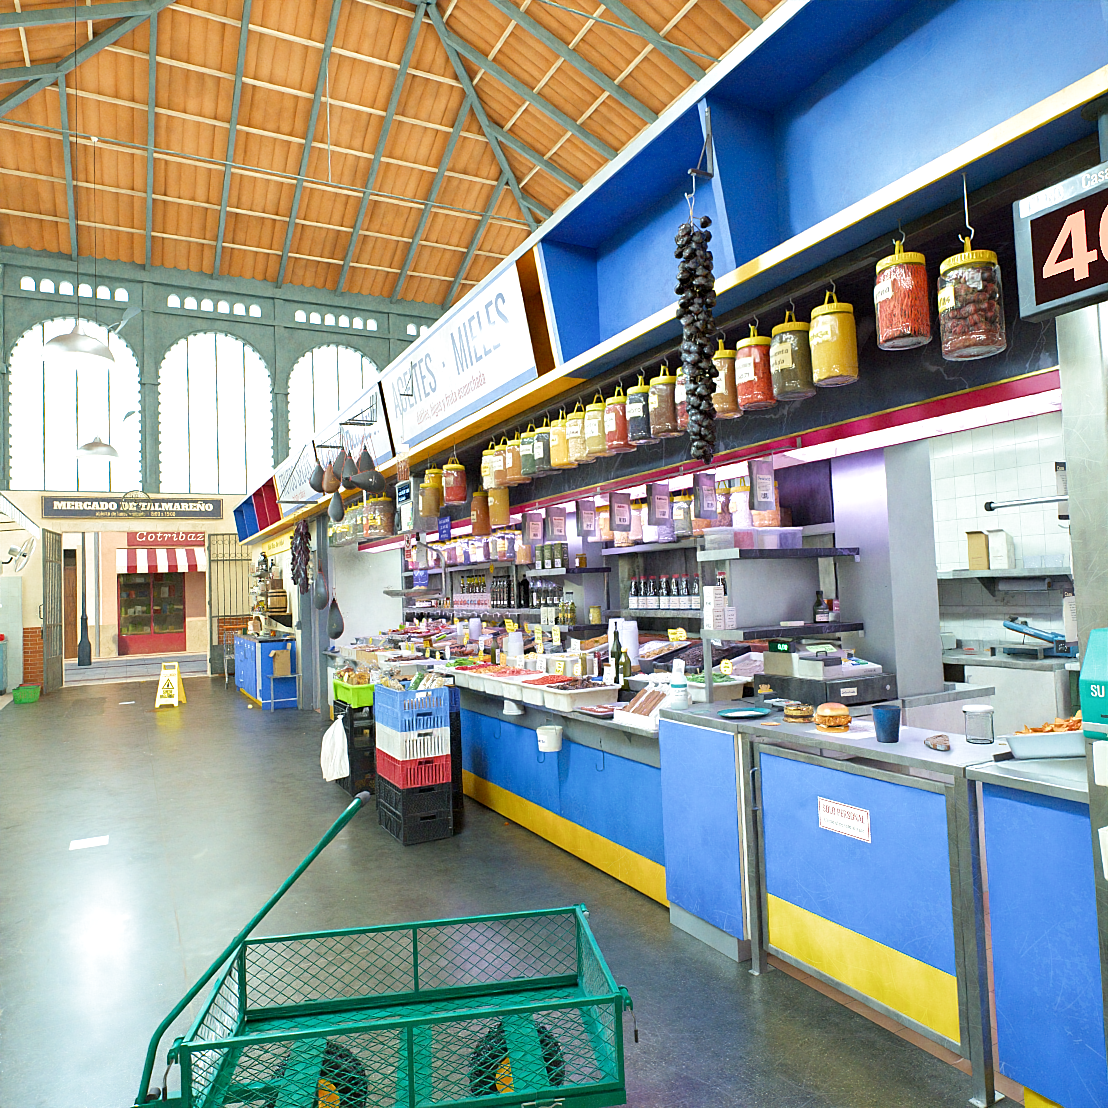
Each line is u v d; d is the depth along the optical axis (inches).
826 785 104.73
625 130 530.56
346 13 477.84
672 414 126.54
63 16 424.20
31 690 481.20
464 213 630.34
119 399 599.59
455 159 587.11
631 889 149.36
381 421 239.01
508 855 171.20
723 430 147.56
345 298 673.79
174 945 132.50
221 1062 74.35
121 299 604.30
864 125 95.41
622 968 118.62
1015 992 83.06
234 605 618.77
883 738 100.02
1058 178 75.87
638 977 115.70
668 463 162.60
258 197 577.93
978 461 215.79
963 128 84.20
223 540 614.14
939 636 142.92
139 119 507.98
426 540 310.18
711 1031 101.03
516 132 564.62
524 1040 78.44
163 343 611.96
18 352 572.01
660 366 142.08
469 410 182.88
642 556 229.09
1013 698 185.85
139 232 579.20
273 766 271.63
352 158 566.40
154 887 159.98
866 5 88.67
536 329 171.75
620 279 142.57
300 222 602.03
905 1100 86.26
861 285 106.30
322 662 370.01
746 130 106.32
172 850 183.51
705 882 124.76
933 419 112.24
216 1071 72.94
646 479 169.52
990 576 202.81
